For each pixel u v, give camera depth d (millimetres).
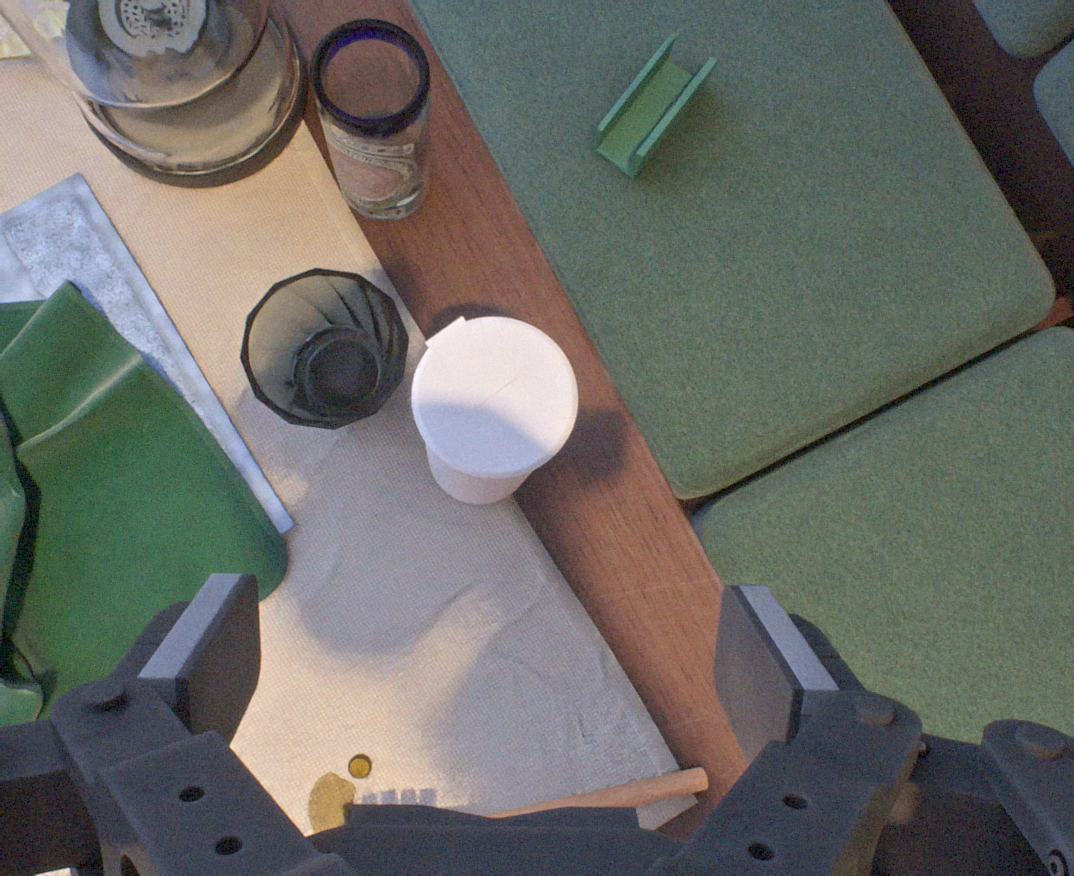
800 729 123
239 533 401
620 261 737
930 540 719
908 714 115
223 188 428
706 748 406
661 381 725
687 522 420
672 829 400
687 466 721
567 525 416
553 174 744
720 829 85
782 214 749
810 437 739
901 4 904
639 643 411
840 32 774
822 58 770
